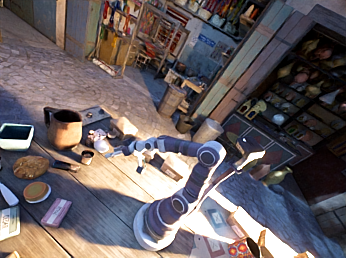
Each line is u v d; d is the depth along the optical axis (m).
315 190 3.158
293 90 3.727
